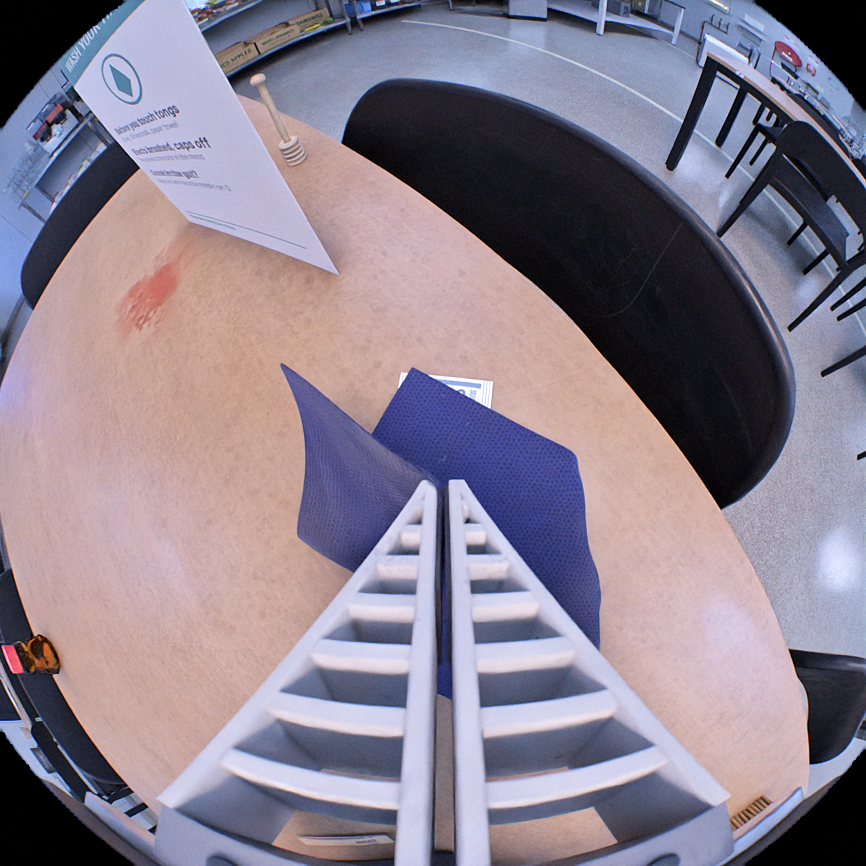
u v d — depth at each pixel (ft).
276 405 0.683
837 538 2.360
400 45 4.941
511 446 0.620
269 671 0.582
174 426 0.701
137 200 0.963
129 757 0.505
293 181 0.816
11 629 0.587
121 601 0.633
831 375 2.762
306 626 0.597
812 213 1.669
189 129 0.343
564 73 4.218
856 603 1.986
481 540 0.243
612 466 0.605
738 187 3.429
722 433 0.640
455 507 0.271
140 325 0.781
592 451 0.614
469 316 0.681
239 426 0.683
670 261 0.588
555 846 0.405
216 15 2.454
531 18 5.181
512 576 0.203
